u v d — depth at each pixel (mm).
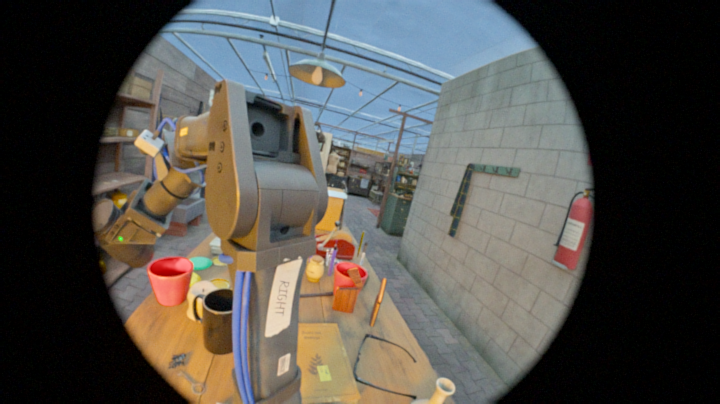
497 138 1963
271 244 160
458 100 2606
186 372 344
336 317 613
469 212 2195
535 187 1535
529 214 1556
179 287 489
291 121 208
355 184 9055
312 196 184
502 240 1763
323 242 929
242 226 144
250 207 142
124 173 1783
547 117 1469
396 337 577
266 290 164
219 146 153
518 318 1465
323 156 6917
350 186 9035
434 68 2911
